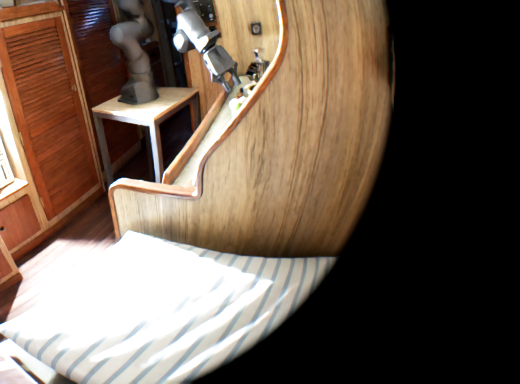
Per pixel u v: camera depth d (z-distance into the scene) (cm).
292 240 26.7
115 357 17.7
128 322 23.2
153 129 111.0
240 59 112.0
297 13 23.9
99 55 214.8
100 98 212.8
